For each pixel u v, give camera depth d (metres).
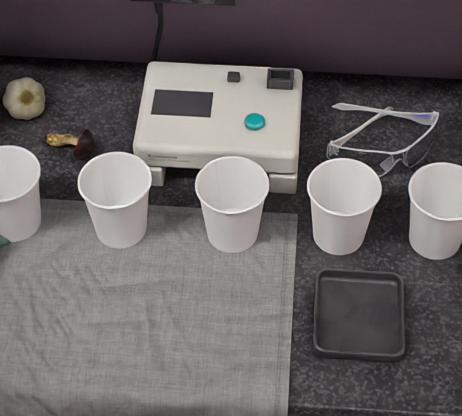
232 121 1.165
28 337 1.070
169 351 1.058
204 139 1.149
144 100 1.187
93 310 1.090
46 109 1.269
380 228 1.155
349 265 1.125
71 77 1.302
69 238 1.147
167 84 1.201
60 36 1.297
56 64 1.317
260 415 1.030
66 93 1.285
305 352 1.059
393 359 1.044
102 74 1.305
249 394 1.025
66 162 1.217
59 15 1.271
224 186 1.137
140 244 1.142
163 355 1.055
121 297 1.100
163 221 1.161
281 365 1.048
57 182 1.198
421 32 1.247
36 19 1.278
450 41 1.254
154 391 1.029
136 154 1.154
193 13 1.252
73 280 1.113
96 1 1.249
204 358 1.053
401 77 1.300
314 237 1.140
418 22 1.236
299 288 1.107
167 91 1.193
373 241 1.145
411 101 1.274
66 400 1.037
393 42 1.262
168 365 1.048
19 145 1.233
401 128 1.247
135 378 1.037
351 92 1.284
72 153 1.225
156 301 1.096
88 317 1.085
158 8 1.181
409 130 1.245
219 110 1.175
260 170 1.100
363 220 1.087
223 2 1.190
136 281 1.112
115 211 1.077
